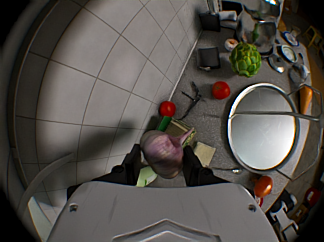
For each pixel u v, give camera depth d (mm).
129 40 180
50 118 111
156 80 313
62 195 145
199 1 270
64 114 134
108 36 141
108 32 136
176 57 343
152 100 340
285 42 187
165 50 282
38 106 86
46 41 57
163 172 94
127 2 120
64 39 82
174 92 423
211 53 345
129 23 156
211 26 346
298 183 417
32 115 78
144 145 101
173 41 290
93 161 226
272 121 239
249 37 217
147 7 158
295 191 405
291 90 200
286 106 211
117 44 165
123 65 201
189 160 91
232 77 324
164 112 365
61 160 131
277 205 375
